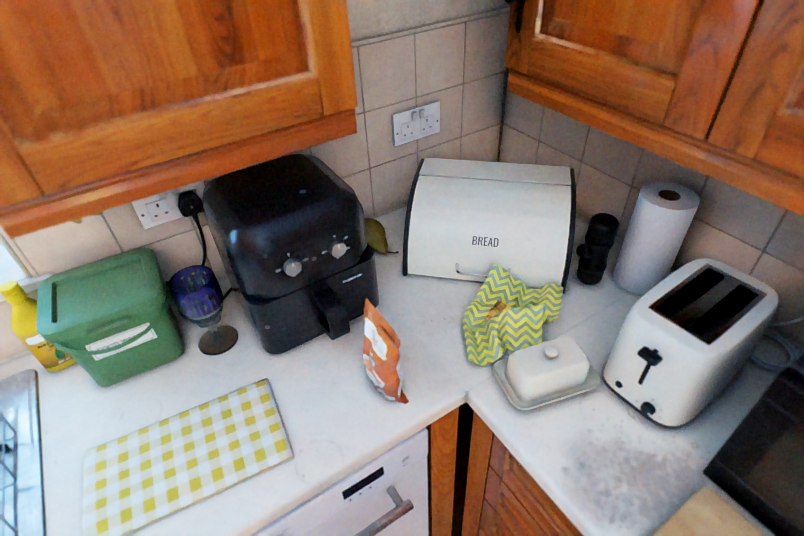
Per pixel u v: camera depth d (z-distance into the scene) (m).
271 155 0.761
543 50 0.805
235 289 1.021
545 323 1.025
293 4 0.648
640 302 0.799
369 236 1.201
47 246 0.933
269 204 0.857
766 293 0.802
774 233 0.910
